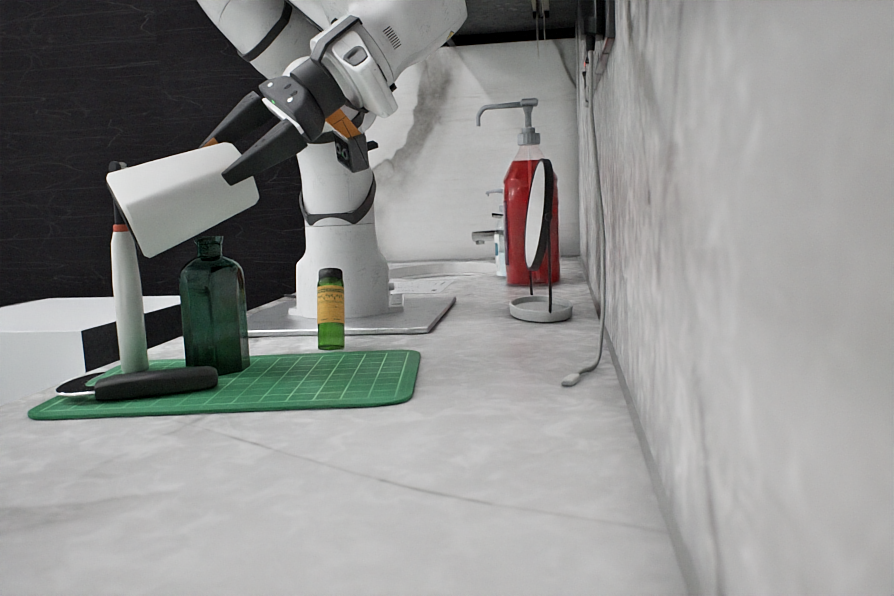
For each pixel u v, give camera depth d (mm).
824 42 170
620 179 724
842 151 161
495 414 646
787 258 201
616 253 797
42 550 422
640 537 407
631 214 624
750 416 245
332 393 725
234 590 369
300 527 438
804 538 192
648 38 484
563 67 2109
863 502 154
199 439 612
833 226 167
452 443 575
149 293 2505
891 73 136
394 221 2234
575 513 441
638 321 589
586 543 403
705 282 315
